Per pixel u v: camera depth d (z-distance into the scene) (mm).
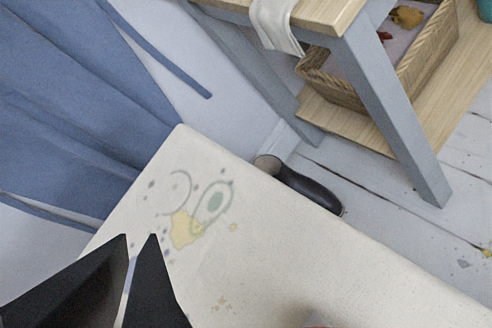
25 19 882
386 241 1252
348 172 1420
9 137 936
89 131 1037
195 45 1183
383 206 1304
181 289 424
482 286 1074
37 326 80
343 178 1422
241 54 1162
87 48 956
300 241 378
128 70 1030
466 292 1086
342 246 356
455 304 294
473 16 1196
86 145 1061
